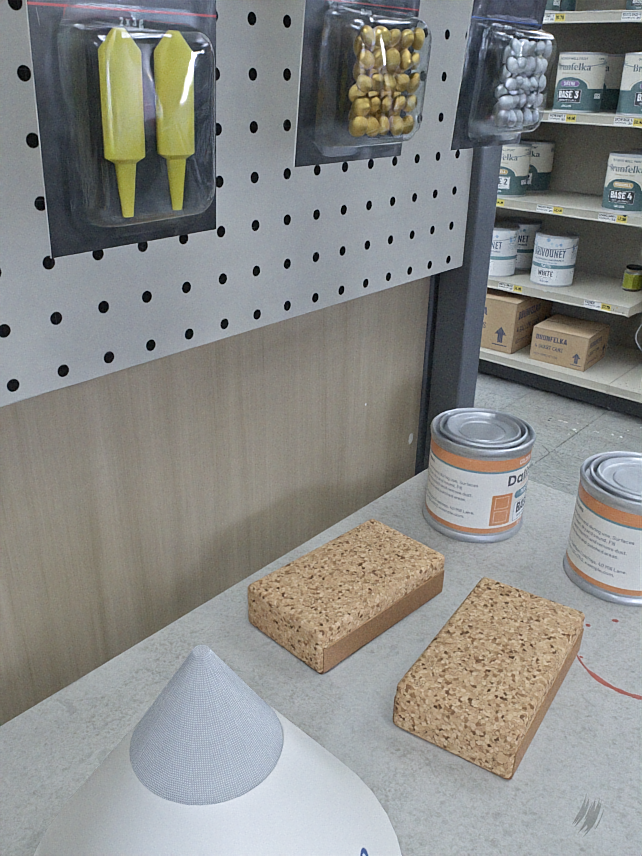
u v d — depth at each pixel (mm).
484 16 400
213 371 473
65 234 262
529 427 539
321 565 460
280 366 519
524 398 3014
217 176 392
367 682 412
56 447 403
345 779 316
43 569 421
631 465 494
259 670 419
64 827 296
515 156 2915
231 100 383
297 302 467
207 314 415
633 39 2850
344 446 606
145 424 445
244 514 538
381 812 332
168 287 390
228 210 404
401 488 604
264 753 268
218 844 254
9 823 331
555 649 395
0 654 416
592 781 356
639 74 2515
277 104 407
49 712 389
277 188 426
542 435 2709
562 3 2719
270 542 570
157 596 496
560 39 3025
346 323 559
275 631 433
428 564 463
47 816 334
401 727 380
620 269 3162
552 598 481
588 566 481
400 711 376
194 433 477
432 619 461
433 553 473
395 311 602
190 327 409
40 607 427
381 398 625
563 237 2919
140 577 479
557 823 335
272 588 438
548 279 2998
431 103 507
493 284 3109
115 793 270
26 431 387
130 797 264
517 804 344
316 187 449
